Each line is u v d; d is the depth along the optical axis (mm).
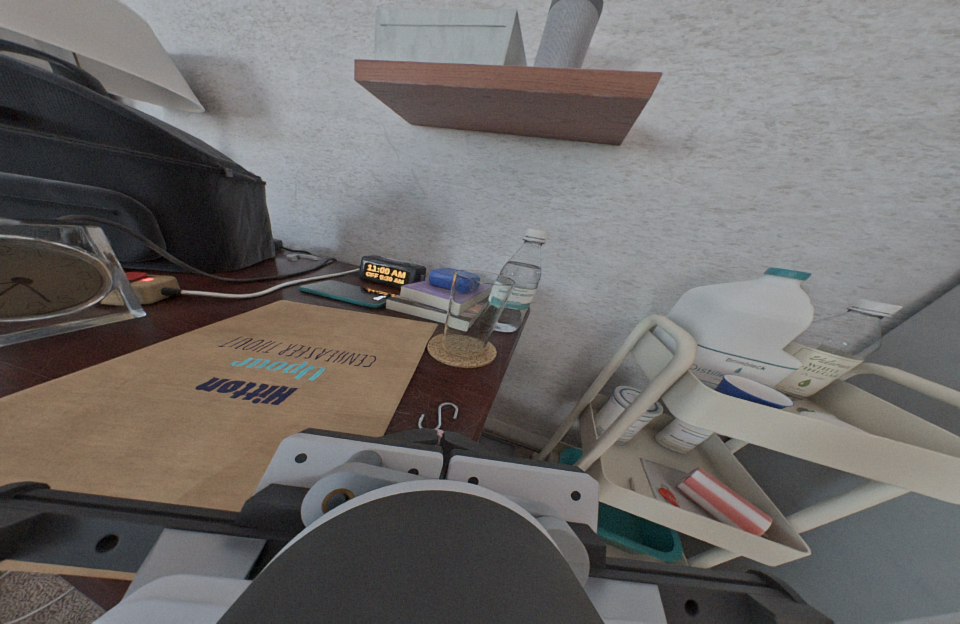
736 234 467
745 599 54
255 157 704
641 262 535
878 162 380
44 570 92
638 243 521
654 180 468
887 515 367
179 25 602
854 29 336
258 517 51
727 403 280
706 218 470
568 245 563
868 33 334
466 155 543
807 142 392
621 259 543
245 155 711
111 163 302
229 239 412
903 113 354
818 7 337
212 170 356
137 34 498
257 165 714
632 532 585
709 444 562
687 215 476
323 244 770
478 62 360
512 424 877
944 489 253
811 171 404
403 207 639
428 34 363
